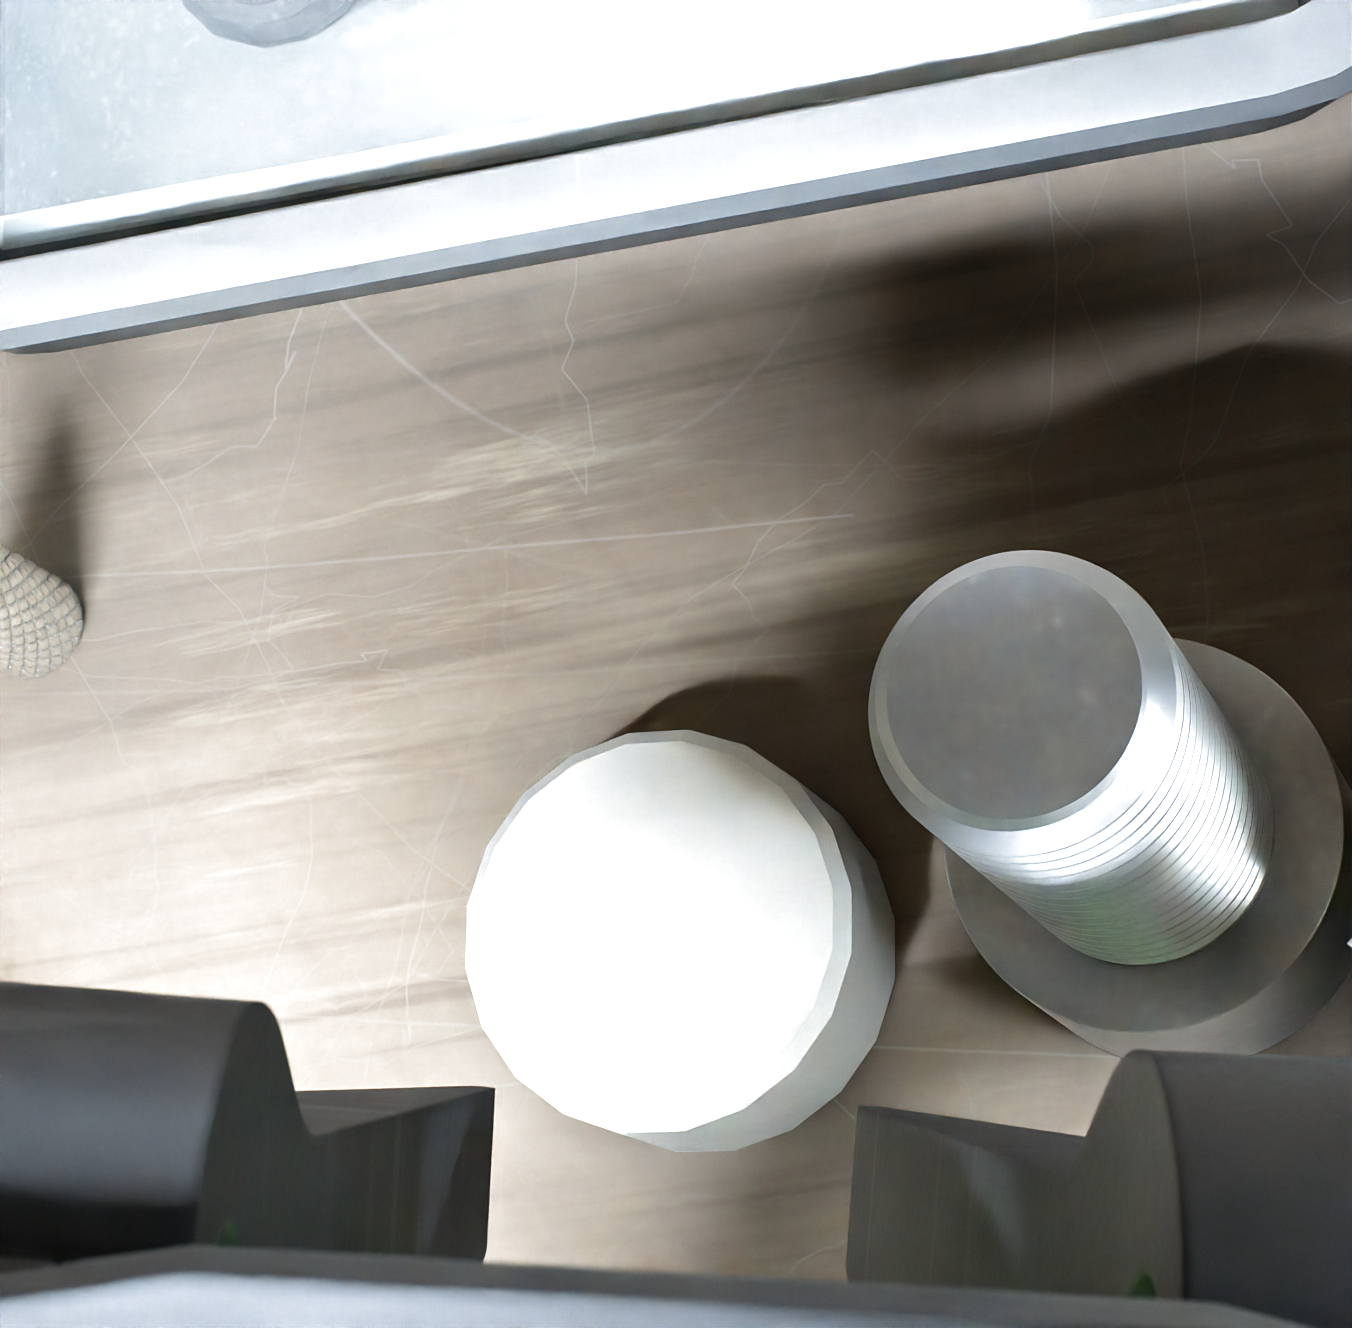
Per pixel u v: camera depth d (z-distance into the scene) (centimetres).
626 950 26.7
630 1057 26.5
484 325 30.3
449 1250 19.1
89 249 28.1
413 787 29.3
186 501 30.7
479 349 30.2
